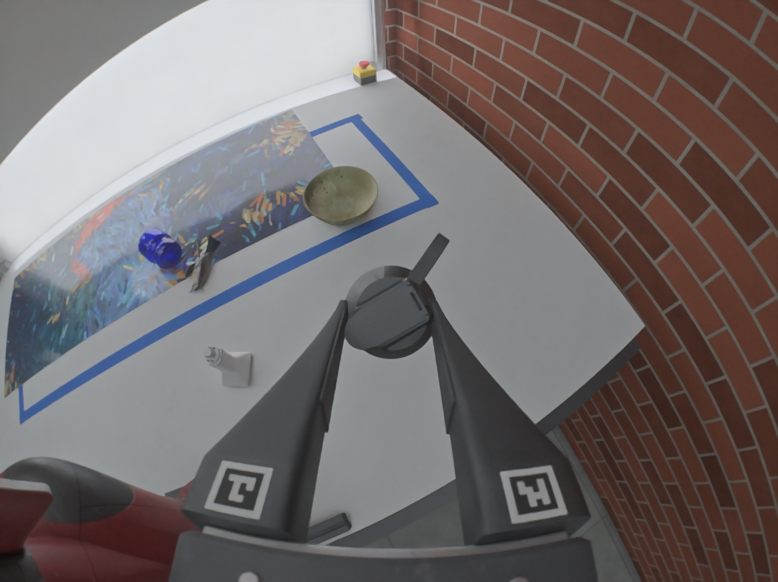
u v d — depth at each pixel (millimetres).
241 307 663
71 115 638
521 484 83
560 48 556
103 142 787
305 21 845
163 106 833
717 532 473
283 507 78
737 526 398
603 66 487
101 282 713
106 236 791
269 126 960
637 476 858
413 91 1024
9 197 641
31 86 469
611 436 966
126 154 878
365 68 1018
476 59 826
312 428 109
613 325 607
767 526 290
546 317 625
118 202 858
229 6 682
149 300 681
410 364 596
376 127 923
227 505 76
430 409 557
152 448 523
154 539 226
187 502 75
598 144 615
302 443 100
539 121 751
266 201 798
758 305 357
